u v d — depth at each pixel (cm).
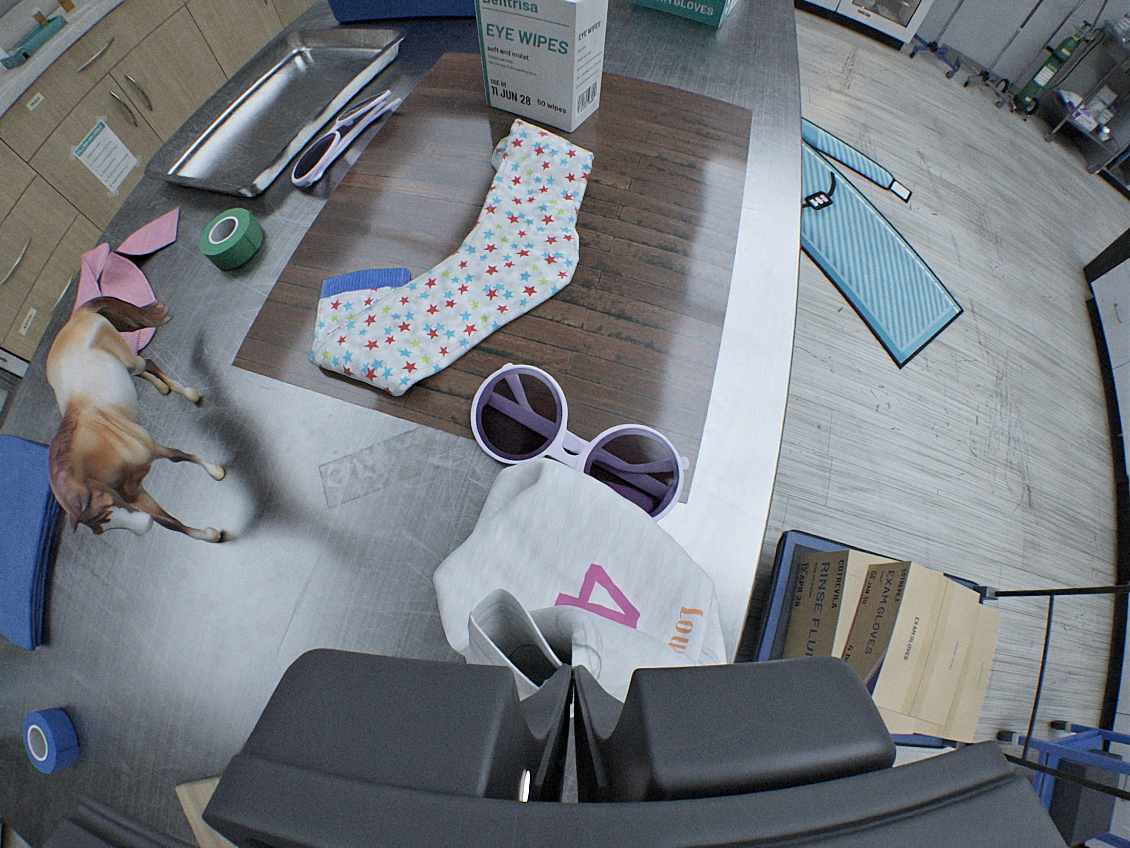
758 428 30.3
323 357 29.4
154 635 25.9
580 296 32.7
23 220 75.1
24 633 23.3
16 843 78.4
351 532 28.3
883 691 60.8
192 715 24.5
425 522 28.5
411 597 27.3
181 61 100.8
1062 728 91.2
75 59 67.1
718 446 29.9
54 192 81.3
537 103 36.0
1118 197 179.2
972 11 162.7
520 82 34.5
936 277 141.6
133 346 31.7
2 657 24.1
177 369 31.4
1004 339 136.3
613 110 38.8
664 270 33.4
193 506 28.5
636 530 26.0
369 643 26.4
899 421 126.1
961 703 73.9
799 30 192.3
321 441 29.9
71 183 85.6
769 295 33.2
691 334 32.0
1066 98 161.9
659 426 30.1
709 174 36.5
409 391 30.7
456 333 31.1
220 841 21.0
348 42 42.4
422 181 36.0
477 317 31.5
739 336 32.1
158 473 29.1
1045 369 133.5
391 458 29.6
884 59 190.7
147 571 27.1
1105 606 107.0
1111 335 126.7
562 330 31.9
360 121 38.1
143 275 33.8
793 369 130.0
